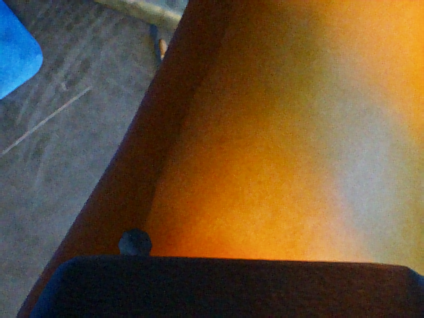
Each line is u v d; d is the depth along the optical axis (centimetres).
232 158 12.6
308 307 5.8
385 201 13.0
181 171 12.9
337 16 12.7
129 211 13.1
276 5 12.8
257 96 12.7
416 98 13.3
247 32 12.9
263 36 12.8
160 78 13.8
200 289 6.1
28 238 34.1
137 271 6.4
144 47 37.4
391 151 13.0
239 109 12.7
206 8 13.4
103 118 36.1
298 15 12.7
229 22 13.1
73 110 35.9
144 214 12.9
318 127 12.6
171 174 12.9
